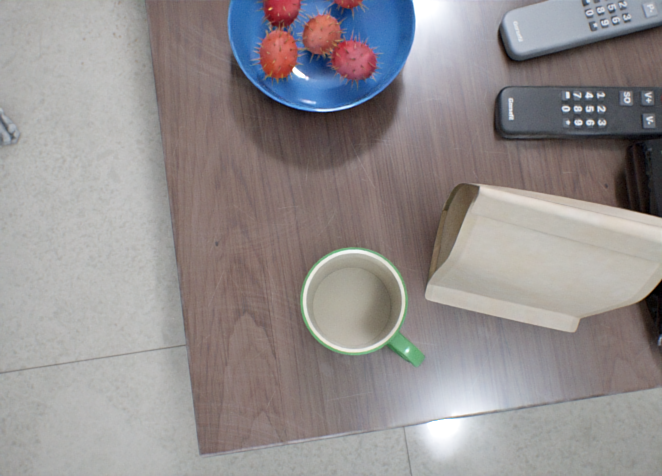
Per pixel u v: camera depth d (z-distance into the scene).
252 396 0.661
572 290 0.541
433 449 1.080
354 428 0.656
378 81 0.672
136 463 1.079
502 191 0.468
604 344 0.666
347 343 0.660
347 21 0.702
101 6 1.180
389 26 0.684
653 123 0.673
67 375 1.098
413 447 1.080
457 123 0.696
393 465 1.077
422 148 0.693
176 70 0.705
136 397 1.093
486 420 1.085
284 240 0.681
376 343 0.578
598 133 0.675
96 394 1.093
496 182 0.688
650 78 0.701
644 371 0.662
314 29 0.659
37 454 1.082
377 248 0.679
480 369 0.663
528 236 0.506
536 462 1.077
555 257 0.516
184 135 0.695
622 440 1.080
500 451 1.079
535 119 0.677
